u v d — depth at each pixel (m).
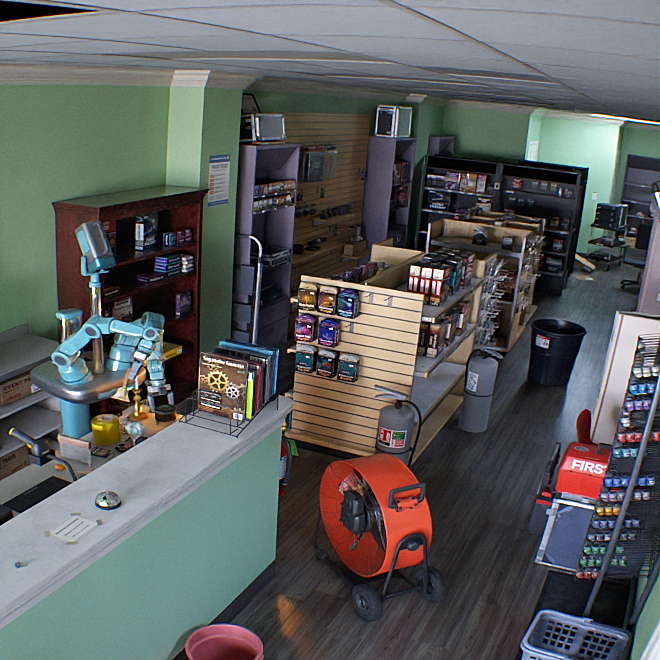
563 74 2.642
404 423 4.232
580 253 12.213
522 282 6.840
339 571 3.548
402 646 3.060
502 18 1.297
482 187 9.530
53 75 3.950
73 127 4.312
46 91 4.013
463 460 4.895
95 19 1.617
